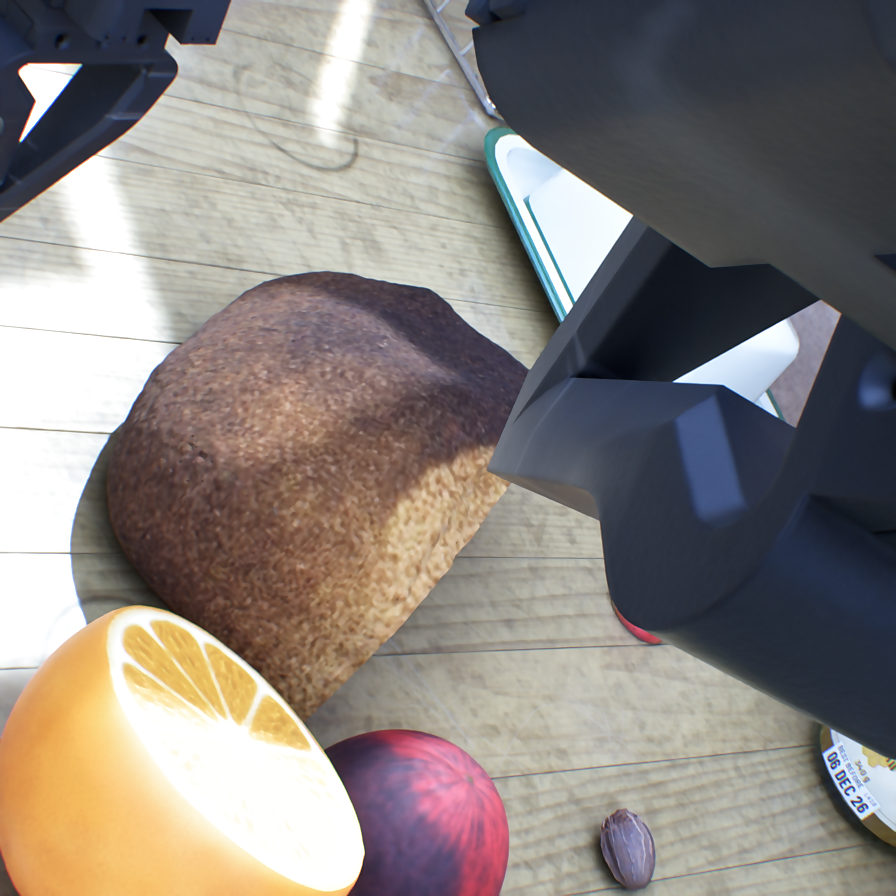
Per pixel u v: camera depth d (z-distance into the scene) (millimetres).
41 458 644
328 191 842
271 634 616
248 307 689
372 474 617
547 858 682
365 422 627
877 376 107
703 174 75
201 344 661
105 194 746
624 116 73
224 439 616
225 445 614
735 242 80
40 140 533
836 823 801
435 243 871
